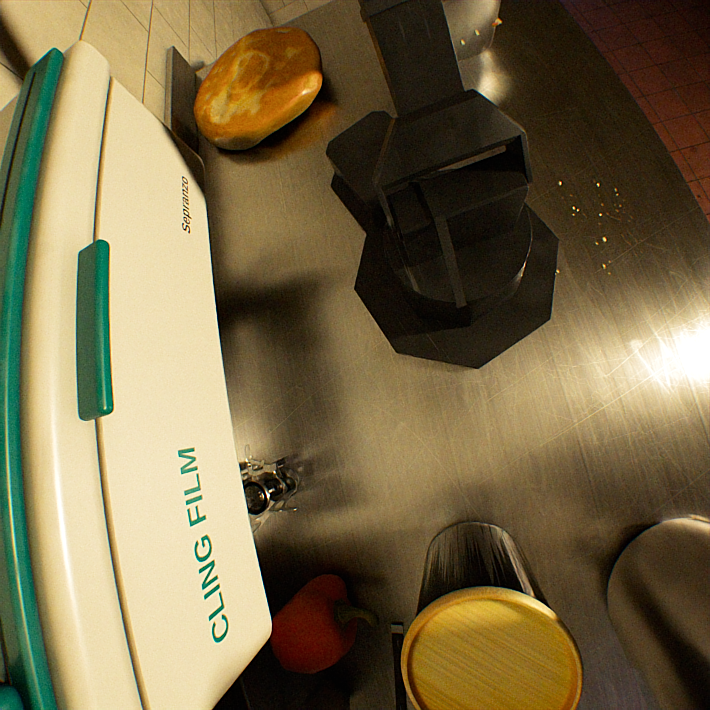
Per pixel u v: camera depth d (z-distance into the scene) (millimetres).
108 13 345
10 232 114
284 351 376
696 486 245
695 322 266
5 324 105
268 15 1394
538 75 347
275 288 393
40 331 111
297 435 356
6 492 92
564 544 269
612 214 302
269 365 379
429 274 261
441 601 176
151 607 121
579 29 342
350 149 334
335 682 299
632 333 282
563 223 315
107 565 107
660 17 1154
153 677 109
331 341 363
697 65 1082
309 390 360
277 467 332
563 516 274
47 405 106
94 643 92
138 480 137
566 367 294
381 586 306
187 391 186
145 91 398
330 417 349
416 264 264
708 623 131
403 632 292
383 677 288
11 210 118
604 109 319
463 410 314
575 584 260
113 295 152
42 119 133
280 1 1344
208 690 129
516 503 287
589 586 256
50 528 95
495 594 168
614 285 292
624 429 271
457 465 307
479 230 234
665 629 155
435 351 321
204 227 247
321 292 376
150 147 203
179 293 201
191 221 232
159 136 215
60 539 95
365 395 343
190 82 498
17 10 222
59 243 124
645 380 272
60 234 125
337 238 382
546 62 347
